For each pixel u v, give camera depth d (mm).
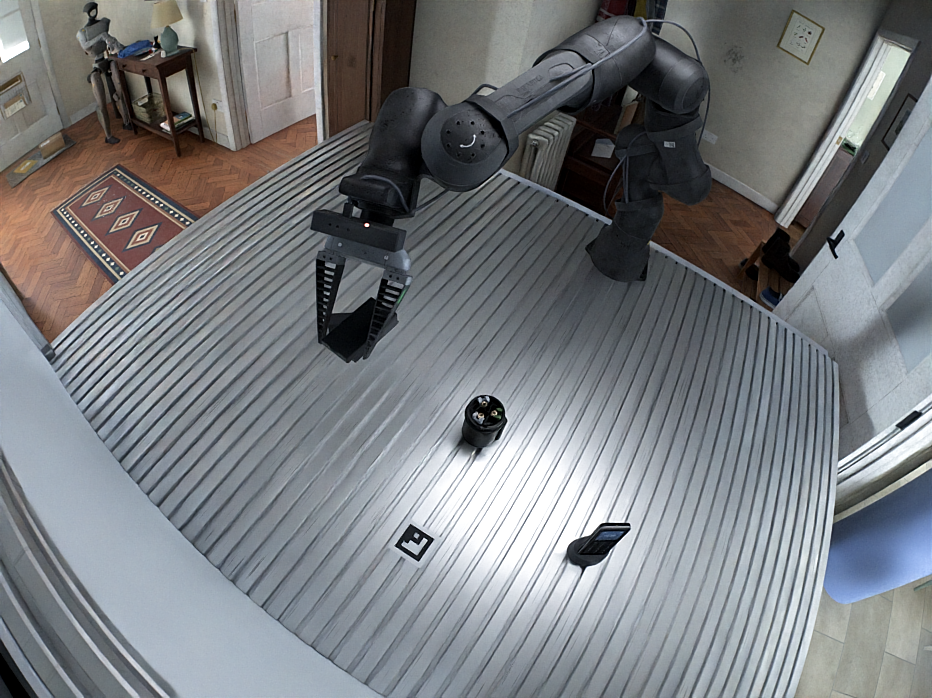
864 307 1215
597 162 2486
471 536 737
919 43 1255
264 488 738
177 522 655
